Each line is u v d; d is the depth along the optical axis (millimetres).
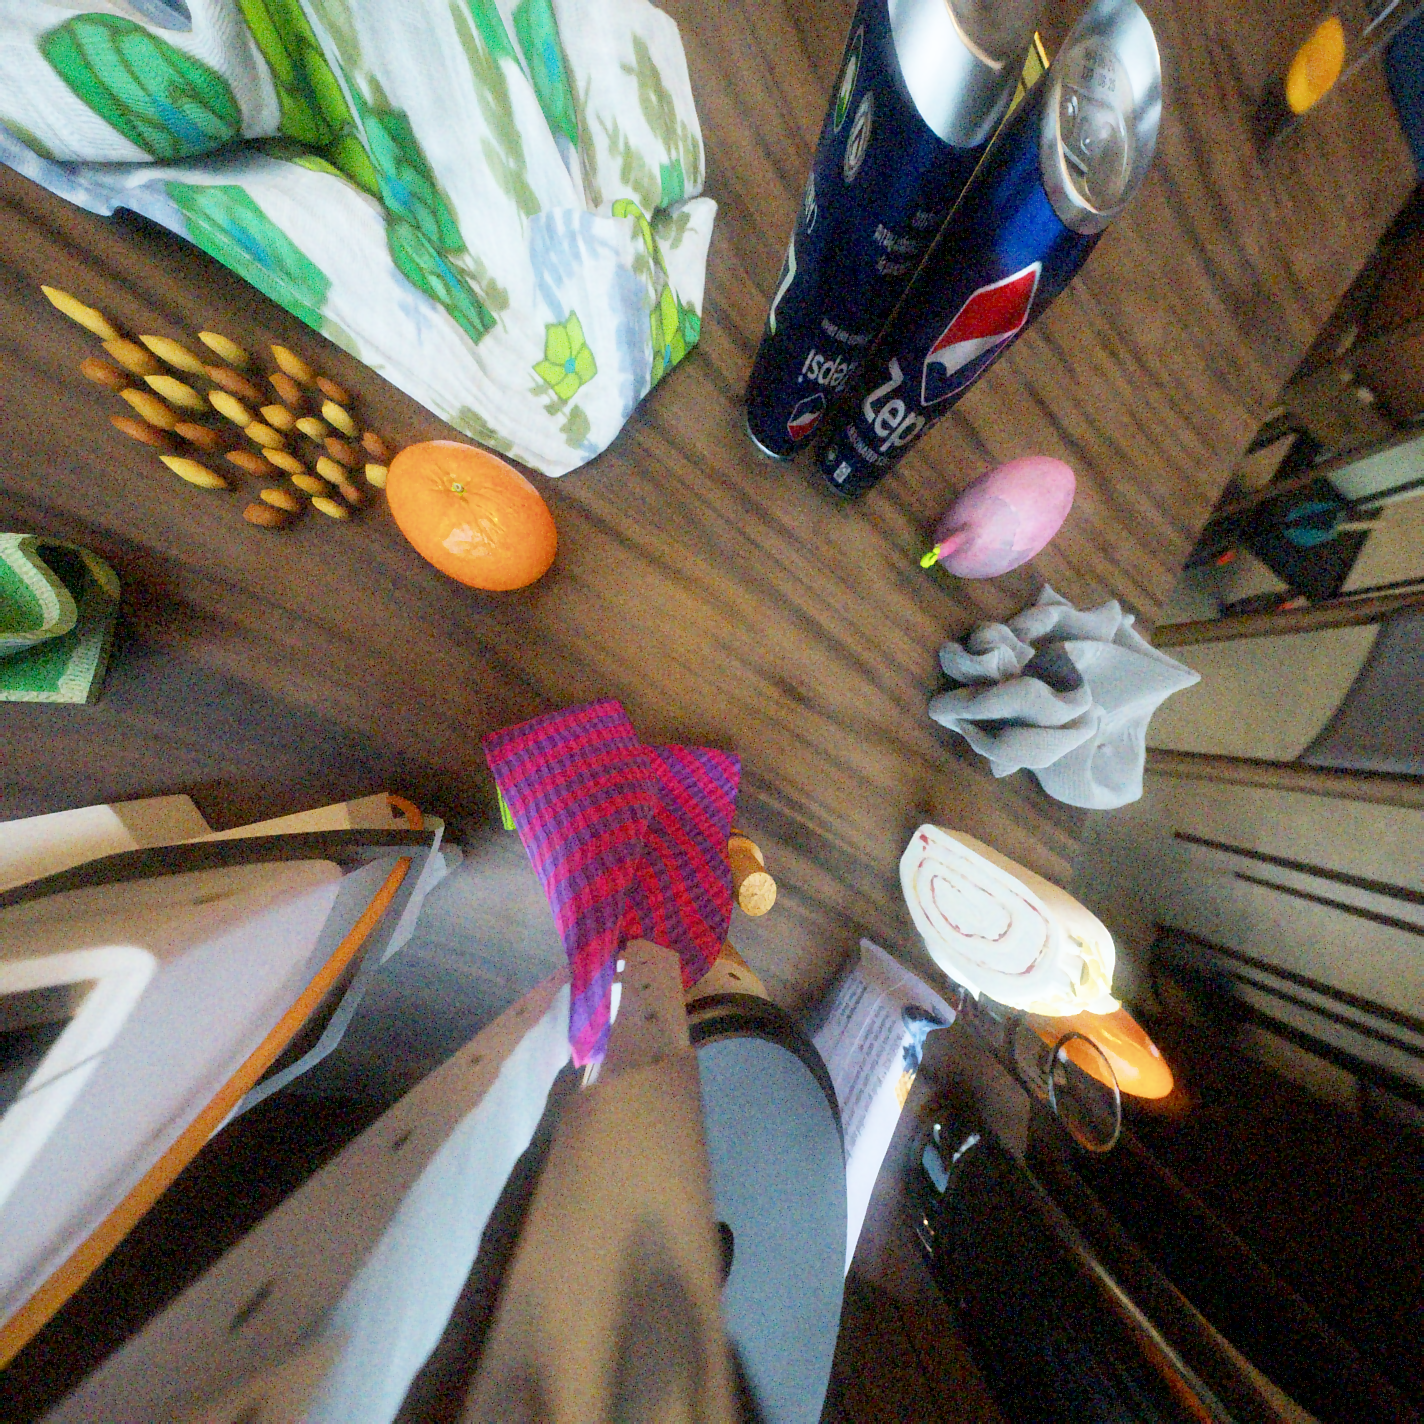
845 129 133
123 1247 161
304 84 157
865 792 241
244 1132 186
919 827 236
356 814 140
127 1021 62
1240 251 409
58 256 150
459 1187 54
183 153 150
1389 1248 1045
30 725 136
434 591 168
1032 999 168
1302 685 1966
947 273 155
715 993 101
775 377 190
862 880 235
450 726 166
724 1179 85
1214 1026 1500
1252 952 1663
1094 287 350
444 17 155
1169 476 378
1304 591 1678
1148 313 372
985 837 274
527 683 177
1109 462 353
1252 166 411
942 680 272
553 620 183
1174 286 382
